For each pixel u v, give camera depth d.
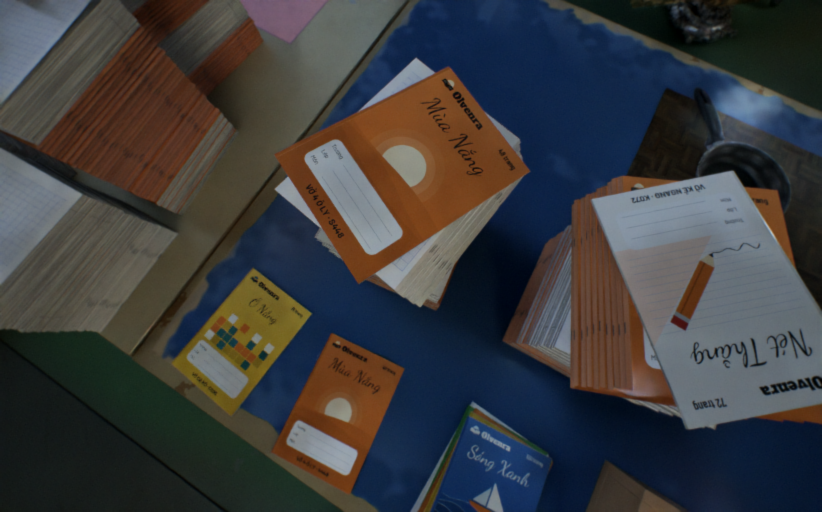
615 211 0.350
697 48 1.783
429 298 0.461
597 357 0.335
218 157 0.725
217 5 0.694
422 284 0.354
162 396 1.299
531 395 0.610
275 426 0.593
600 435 0.593
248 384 0.607
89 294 0.573
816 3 1.876
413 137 0.356
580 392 0.612
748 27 1.825
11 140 0.626
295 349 0.629
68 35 0.425
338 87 0.792
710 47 1.785
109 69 0.472
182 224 0.694
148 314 0.644
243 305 0.645
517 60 0.815
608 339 0.329
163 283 0.660
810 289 0.667
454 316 0.647
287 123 0.762
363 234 0.322
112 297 0.618
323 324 0.641
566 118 0.771
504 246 0.687
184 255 0.676
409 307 0.651
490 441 0.569
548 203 0.713
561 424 0.598
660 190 0.354
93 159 0.500
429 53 0.819
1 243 0.462
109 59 0.472
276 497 1.211
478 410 0.591
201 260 0.673
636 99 0.787
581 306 0.370
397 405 0.604
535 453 0.564
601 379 0.323
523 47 0.826
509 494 0.548
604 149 0.750
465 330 0.640
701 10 1.706
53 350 1.342
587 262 0.380
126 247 0.594
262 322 0.637
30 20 0.438
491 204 0.398
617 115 0.775
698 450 0.588
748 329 0.299
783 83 1.725
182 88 0.591
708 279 0.317
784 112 0.781
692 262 0.324
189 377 0.609
